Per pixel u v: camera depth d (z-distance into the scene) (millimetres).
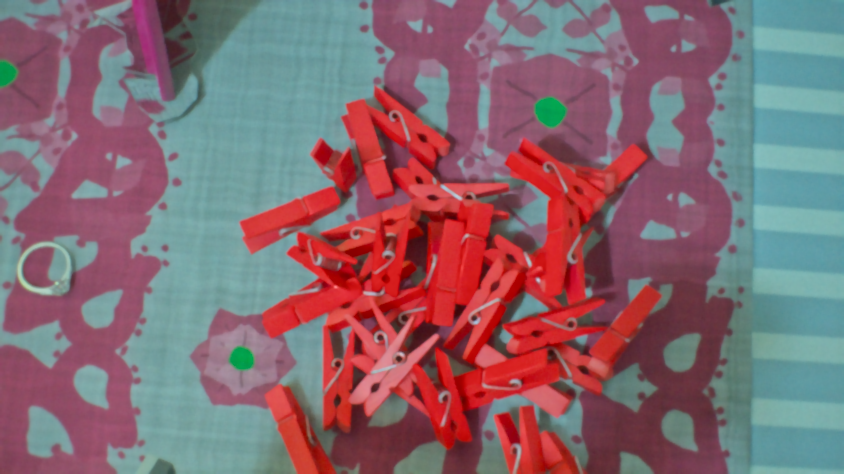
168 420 634
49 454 629
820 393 643
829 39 693
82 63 681
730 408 639
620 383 641
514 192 666
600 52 687
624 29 690
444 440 624
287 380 640
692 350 646
